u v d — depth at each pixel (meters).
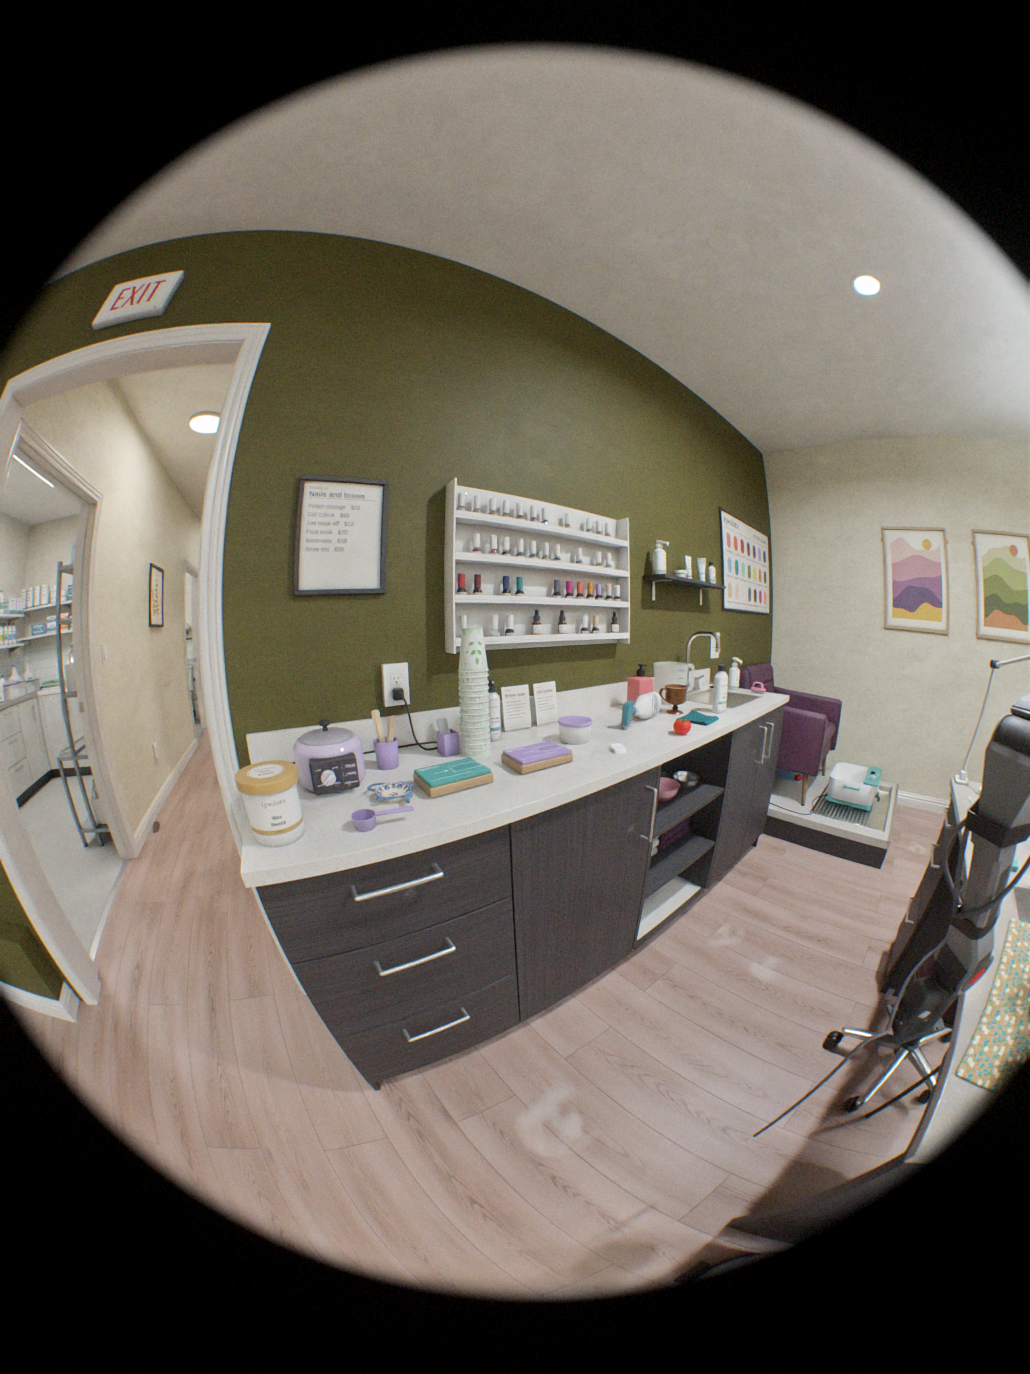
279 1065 0.539
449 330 0.979
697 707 1.530
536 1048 0.805
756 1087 0.513
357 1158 0.306
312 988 0.486
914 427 1.392
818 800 1.972
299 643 0.885
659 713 1.448
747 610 2.397
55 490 1.119
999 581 1.179
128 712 1.558
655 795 0.976
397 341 0.887
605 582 1.521
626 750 1.037
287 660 0.870
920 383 0.960
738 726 1.309
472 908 0.698
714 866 1.435
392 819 0.646
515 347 1.143
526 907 0.789
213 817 1.928
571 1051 0.789
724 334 1.276
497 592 1.228
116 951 0.581
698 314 1.172
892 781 1.981
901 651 1.925
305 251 0.577
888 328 0.731
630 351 1.524
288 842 0.513
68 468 0.582
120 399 0.835
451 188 0.513
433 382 0.992
